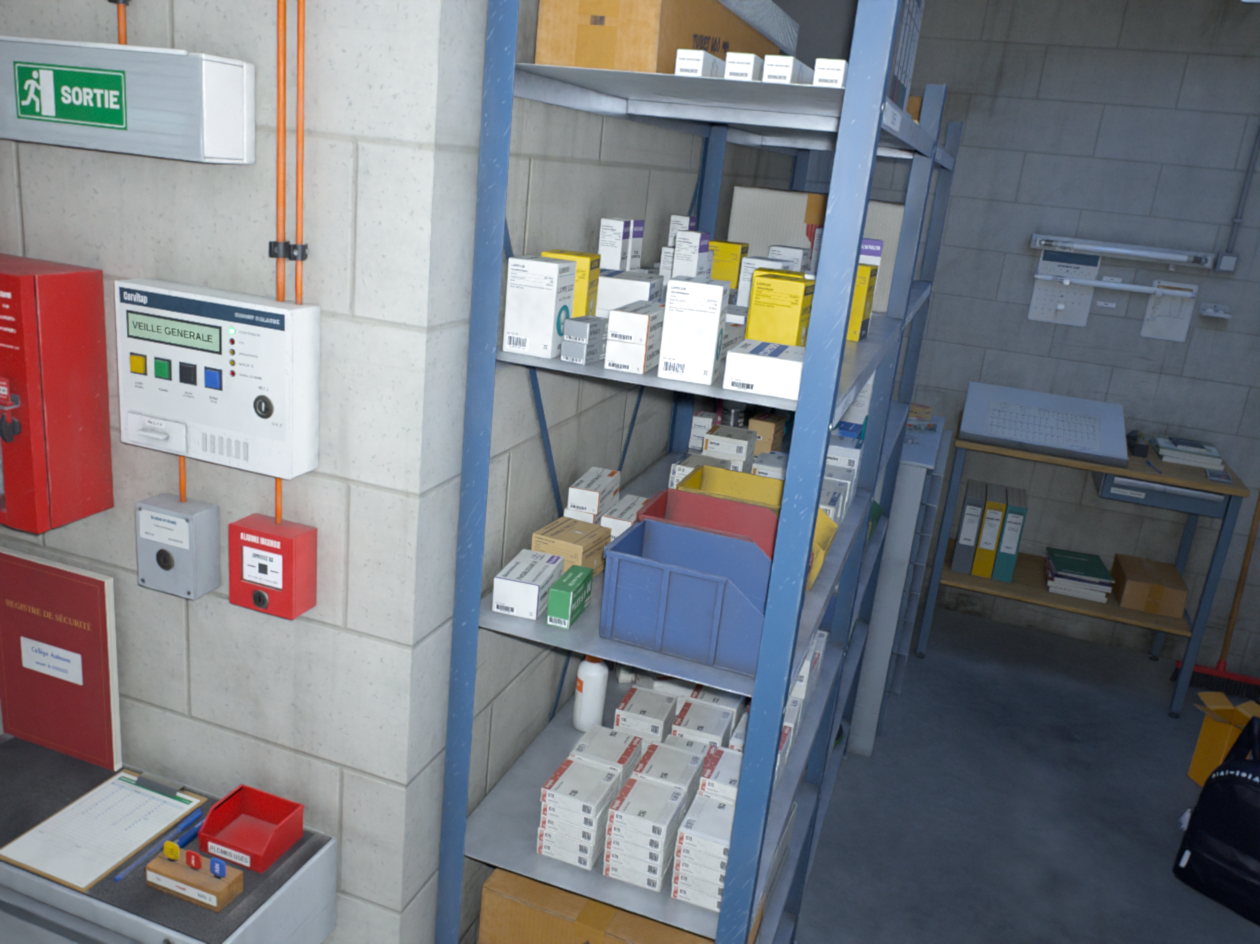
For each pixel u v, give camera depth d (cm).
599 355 129.4
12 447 124.9
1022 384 429.2
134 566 139.4
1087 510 432.4
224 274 122.8
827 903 266.9
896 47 197.6
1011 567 405.3
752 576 140.0
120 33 117.8
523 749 172.3
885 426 208.9
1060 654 429.4
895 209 204.3
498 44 114.7
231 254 121.7
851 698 333.4
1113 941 263.9
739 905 131.3
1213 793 283.1
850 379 134.5
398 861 135.9
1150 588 388.2
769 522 154.6
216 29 115.1
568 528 154.6
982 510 403.8
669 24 116.3
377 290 116.1
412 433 119.1
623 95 150.9
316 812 138.9
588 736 158.0
